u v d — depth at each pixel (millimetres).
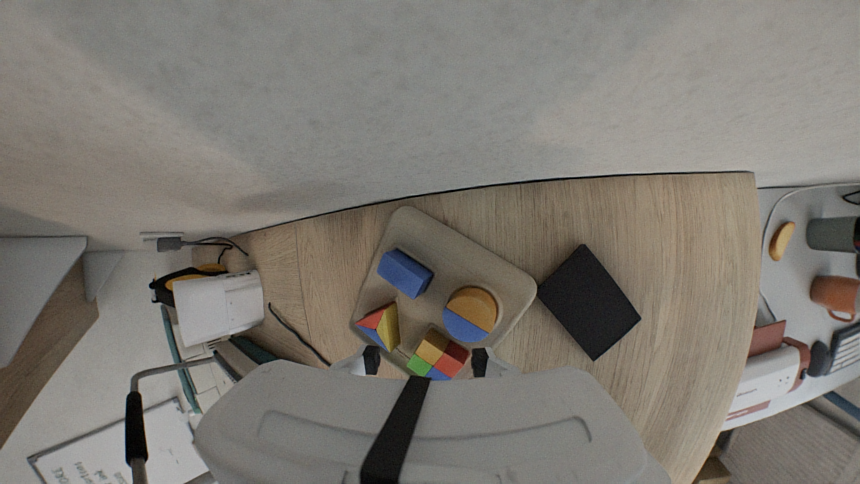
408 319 233
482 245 216
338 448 52
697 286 124
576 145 107
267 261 364
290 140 80
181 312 213
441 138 103
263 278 375
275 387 73
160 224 163
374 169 141
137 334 418
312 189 166
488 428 64
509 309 189
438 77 56
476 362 130
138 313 444
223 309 296
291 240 327
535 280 197
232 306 309
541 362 192
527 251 200
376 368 132
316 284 304
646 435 130
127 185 56
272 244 354
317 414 65
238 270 435
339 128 80
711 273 117
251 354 359
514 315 187
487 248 214
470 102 71
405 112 76
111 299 337
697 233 126
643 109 58
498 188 209
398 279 203
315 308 308
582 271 170
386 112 74
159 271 577
